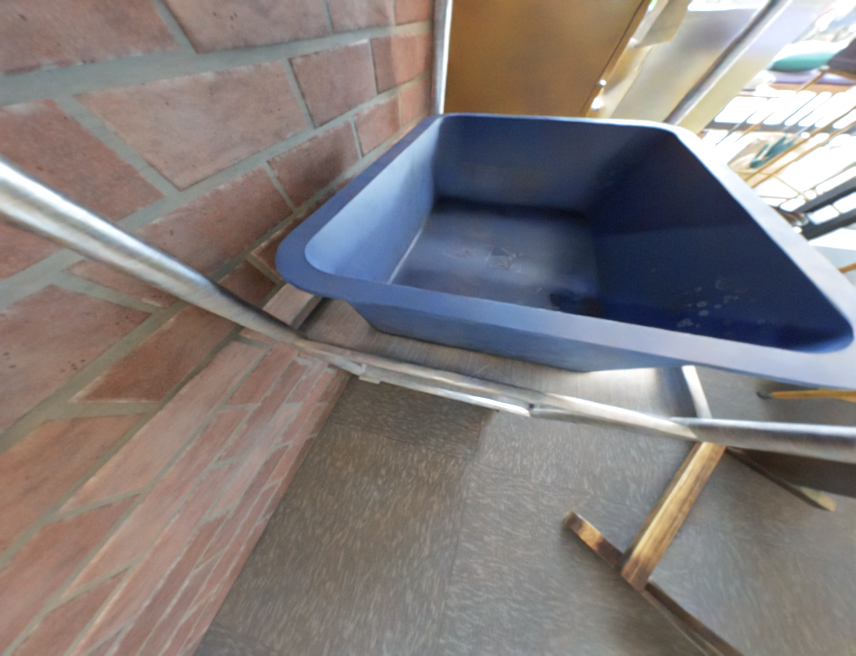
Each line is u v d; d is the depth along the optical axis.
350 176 0.379
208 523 0.340
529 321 0.115
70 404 0.164
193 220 0.194
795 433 0.140
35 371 0.144
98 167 0.140
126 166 0.151
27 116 0.115
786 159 1.311
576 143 0.335
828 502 0.517
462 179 0.423
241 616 0.448
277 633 0.436
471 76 0.525
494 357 0.254
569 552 0.496
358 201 0.199
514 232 0.388
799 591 0.460
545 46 0.459
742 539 0.505
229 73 0.184
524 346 0.189
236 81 0.190
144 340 0.192
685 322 0.186
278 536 0.516
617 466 0.587
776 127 2.023
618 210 0.331
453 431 0.640
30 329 0.137
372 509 0.542
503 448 0.614
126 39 0.133
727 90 1.039
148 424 0.216
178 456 0.259
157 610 0.303
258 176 0.234
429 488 0.565
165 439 0.235
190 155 0.178
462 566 0.485
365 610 0.451
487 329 0.167
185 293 0.136
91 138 0.135
